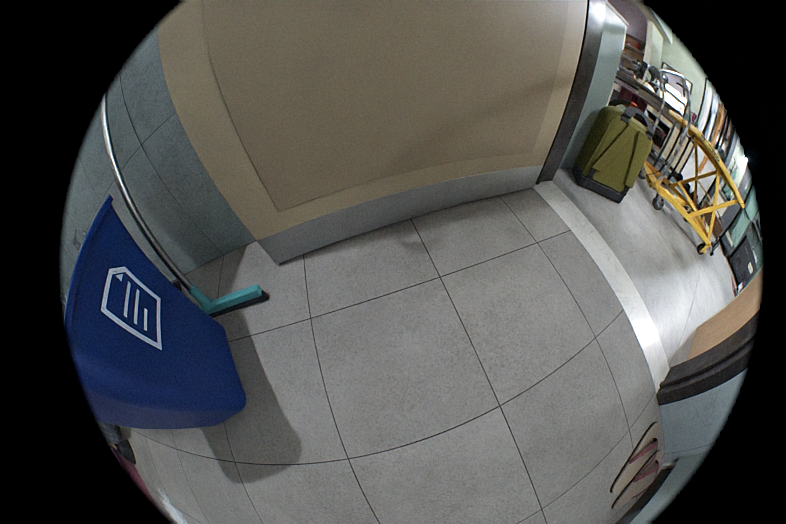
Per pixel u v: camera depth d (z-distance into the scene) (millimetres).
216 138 206
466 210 593
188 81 102
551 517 159
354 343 404
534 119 402
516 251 517
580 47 215
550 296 448
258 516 152
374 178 414
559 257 506
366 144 345
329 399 343
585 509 138
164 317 188
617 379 318
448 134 385
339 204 434
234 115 196
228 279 480
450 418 326
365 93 265
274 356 381
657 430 180
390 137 350
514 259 504
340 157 346
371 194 447
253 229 380
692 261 492
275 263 506
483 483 248
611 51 243
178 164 258
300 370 370
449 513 213
